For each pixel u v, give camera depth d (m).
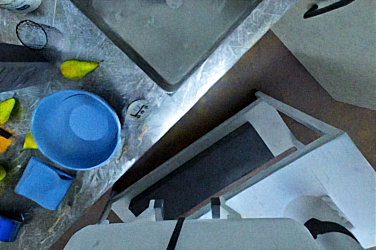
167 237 0.201
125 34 0.882
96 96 0.672
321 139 0.796
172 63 0.910
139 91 0.748
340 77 1.214
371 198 0.818
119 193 1.665
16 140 0.801
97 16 0.836
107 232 0.212
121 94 0.751
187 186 1.483
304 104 1.646
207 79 0.734
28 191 0.849
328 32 0.981
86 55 0.718
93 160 0.748
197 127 1.703
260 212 0.845
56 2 0.680
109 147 0.763
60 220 0.892
